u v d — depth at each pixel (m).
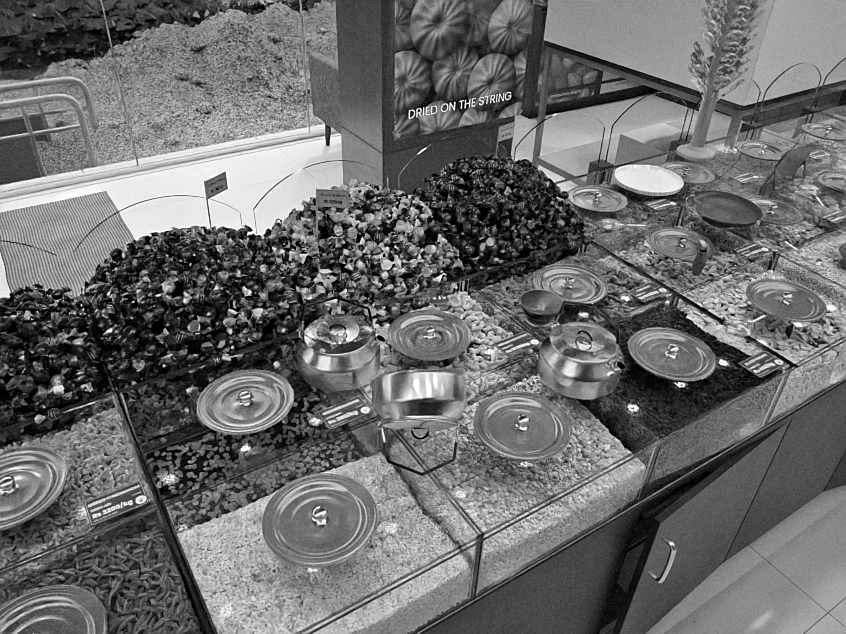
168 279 1.426
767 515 2.009
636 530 1.746
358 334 1.375
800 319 1.617
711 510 1.613
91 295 1.479
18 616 0.972
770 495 1.915
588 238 1.878
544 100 3.970
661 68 3.215
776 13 2.733
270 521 1.110
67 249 3.571
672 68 3.165
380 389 1.189
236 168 4.480
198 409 1.319
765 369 1.460
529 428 1.310
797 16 2.825
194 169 4.454
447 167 1.919
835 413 1.850
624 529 1.434
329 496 1.168
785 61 2.942
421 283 1.663
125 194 4.132
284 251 1.651
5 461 1.205
